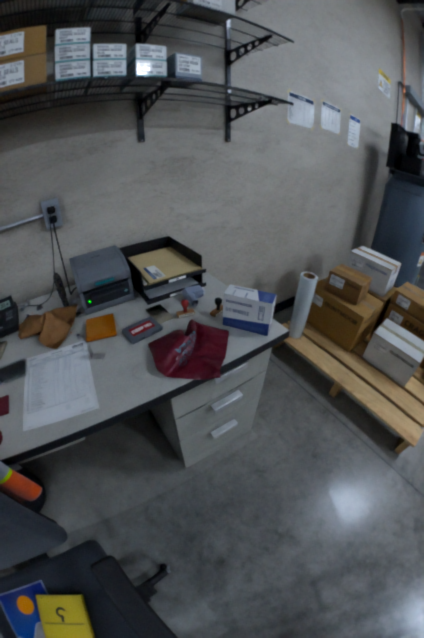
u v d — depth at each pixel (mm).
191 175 1090
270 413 1327
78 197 870
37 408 523
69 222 902
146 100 717
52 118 636
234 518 868
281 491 958
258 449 1151
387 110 1582
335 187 1722
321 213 1785
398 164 1577
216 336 739
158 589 594
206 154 1066
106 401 561
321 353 1509
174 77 556
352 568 591
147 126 853
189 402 728
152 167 972
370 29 925
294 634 393
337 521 793
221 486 998
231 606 536
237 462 1098
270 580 619
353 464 1017
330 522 797
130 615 218
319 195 1663
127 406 553
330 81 1126
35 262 896
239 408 958
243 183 1269
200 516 879
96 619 267
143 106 791
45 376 612
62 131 687
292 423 1263
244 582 623
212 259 1436
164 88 597
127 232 1076
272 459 1100
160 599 557
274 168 1320
